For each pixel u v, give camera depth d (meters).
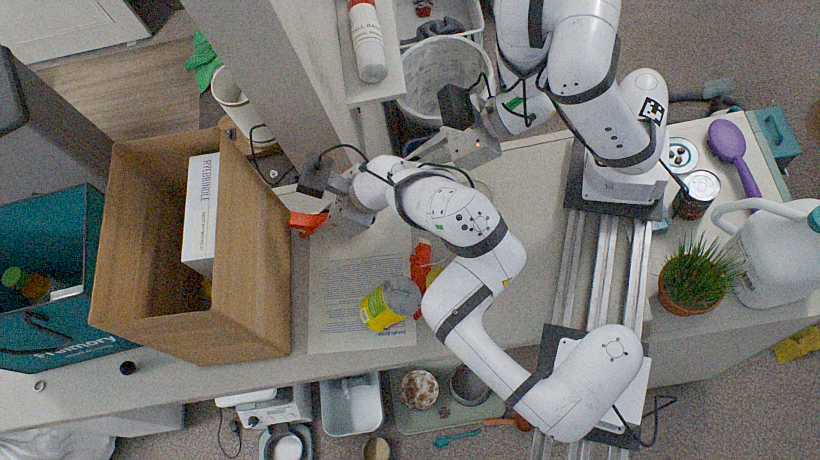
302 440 1.969
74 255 1.196
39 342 1.057
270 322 1.057
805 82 2.208
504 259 0.802
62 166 2.115
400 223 1.212
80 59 2.818
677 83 2.287
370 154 1.507
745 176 1.205
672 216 1.228
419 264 1.114
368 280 1.175
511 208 1.189
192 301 1.170
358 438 1.953
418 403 1.958
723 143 1.245
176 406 1.996
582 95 0.738
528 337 1.085
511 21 0.795
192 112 2.591
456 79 2.220
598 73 0.723
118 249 0.955
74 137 2.176
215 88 1.331
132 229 1.001
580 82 0.728
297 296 1.184
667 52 2.347
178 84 2.665
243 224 0.997
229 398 1.719
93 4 2.571
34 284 1.164
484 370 0.763
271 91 0.971
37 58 2.810
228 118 1.503
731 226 1.102
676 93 2.242
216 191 0.972
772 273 1.002
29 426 1.167
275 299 1.098
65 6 2.564
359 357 1.118
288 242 1.217
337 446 1.953
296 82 0.959
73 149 2.110
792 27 2.306
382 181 0.938
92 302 0.874
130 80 2.718
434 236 1.190
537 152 1.229
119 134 2.604
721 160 1.261
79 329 1.041
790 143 1.853
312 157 1.010
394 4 2.624
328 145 1.136
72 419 1.160
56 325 1.003
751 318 1.135
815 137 2.119
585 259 1.125
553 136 1.237
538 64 0.869
